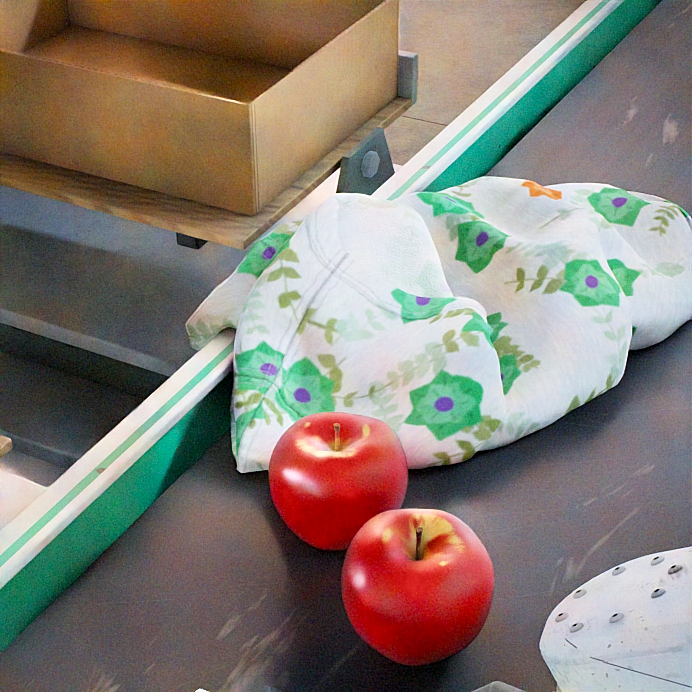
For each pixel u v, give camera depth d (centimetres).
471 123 127.0
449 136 125.4
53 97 149.4
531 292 104.5
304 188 147.5
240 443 96.6
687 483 94.5
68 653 85.9
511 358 101.0
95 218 166.7
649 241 112.7
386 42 156.5
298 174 148.6
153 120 144.1
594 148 129.9
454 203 113.7
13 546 88.0
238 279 105.9
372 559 80.6
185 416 99.0
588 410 101.0
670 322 105.2
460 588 79.4
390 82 159.9
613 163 127.6
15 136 154.9
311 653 84.8
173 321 149.6
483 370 97.1
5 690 83.9
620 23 149.2
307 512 87.7
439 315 102.1
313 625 86.6
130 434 95.8
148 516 94.9
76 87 147.1
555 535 91.4
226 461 98.8
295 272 102.7
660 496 93.7
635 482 94.9
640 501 93.4
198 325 104.8
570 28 141.1
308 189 147.9
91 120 148.3
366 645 85.1
